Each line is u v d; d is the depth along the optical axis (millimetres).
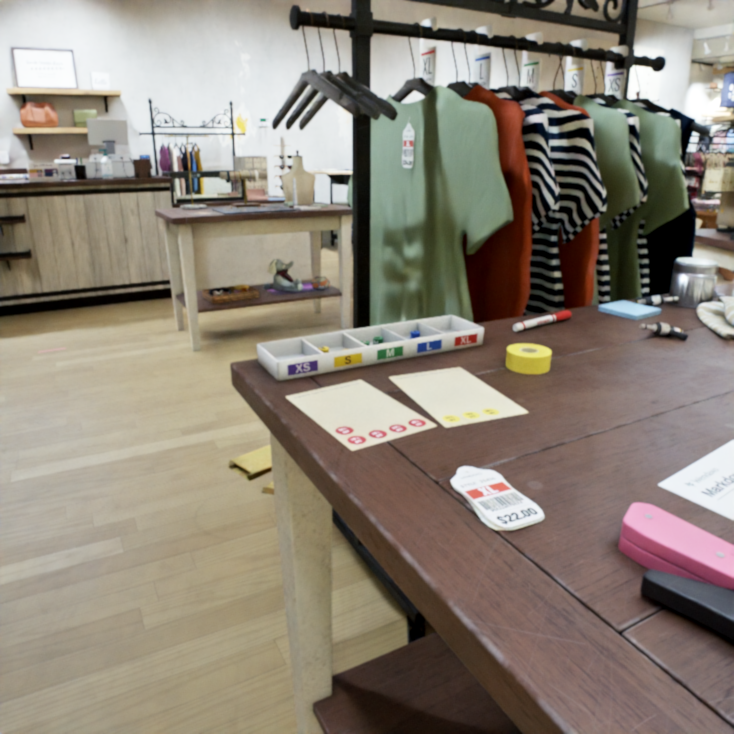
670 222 1439
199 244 4713
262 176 3635
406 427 584
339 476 497
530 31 7956
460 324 879
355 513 464
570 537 416
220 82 6317
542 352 740
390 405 637
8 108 5480
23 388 2787
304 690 891
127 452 2186
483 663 329
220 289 3570
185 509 1835
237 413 2525
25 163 5689
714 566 347
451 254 1137
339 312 4148
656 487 478
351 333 822
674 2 7817
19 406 2584
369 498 465
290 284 3665
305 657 869
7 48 5328
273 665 1266
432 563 390
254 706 1167
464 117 1035
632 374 729
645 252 1392
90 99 5787
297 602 826
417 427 585
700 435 567
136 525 1751
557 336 883
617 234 1410
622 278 1418
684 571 362
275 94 6631
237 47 6286
